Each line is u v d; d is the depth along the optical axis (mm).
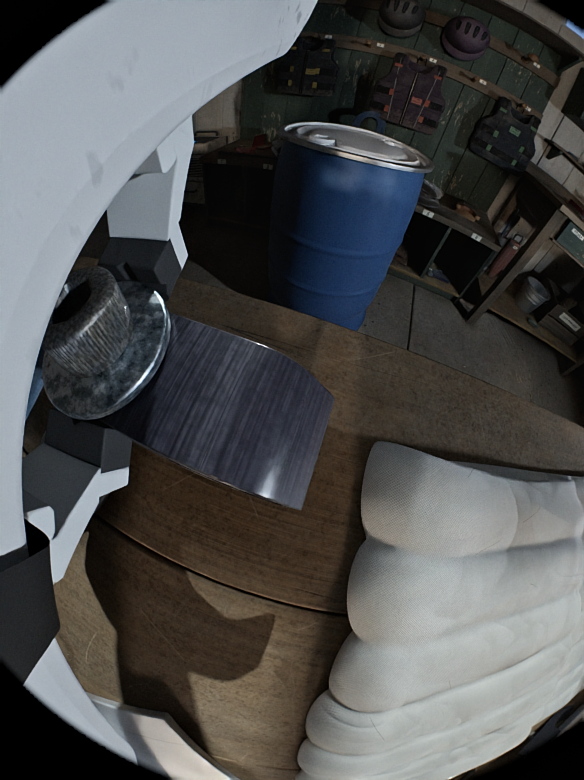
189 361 50
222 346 53
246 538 97
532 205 847
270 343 143
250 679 62
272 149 1044
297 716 51
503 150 774
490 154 829
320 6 338
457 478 88
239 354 53
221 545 93
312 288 855
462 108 736
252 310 151
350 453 123
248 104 956
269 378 53
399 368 150
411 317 1299
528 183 868
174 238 53
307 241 705
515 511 95
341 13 378
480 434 140
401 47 518
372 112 842
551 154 689
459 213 1075
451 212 1053
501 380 1231
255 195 1263
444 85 656
